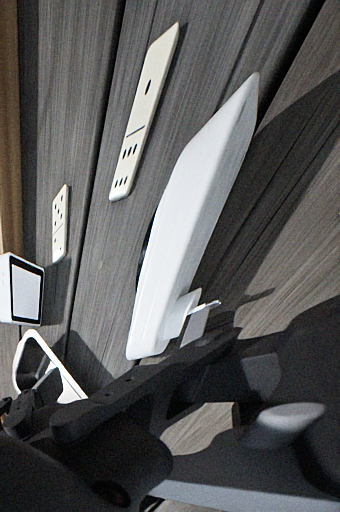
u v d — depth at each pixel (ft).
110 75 0.736
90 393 1.105
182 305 0.623
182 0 0.627
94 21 0.728
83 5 0.739
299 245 0.577
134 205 0.734
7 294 0.951
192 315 0.260
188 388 0.212
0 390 1.870
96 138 0.772
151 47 0.649
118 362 0.924
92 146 0.779
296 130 0.558
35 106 0.874
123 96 0.710
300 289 0.589
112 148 0.745
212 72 0.610
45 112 0.855
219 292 0.660
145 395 0.190
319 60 0.540
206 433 0.804
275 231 0.589
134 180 0.723
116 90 0.718
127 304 0.820
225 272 0.645
